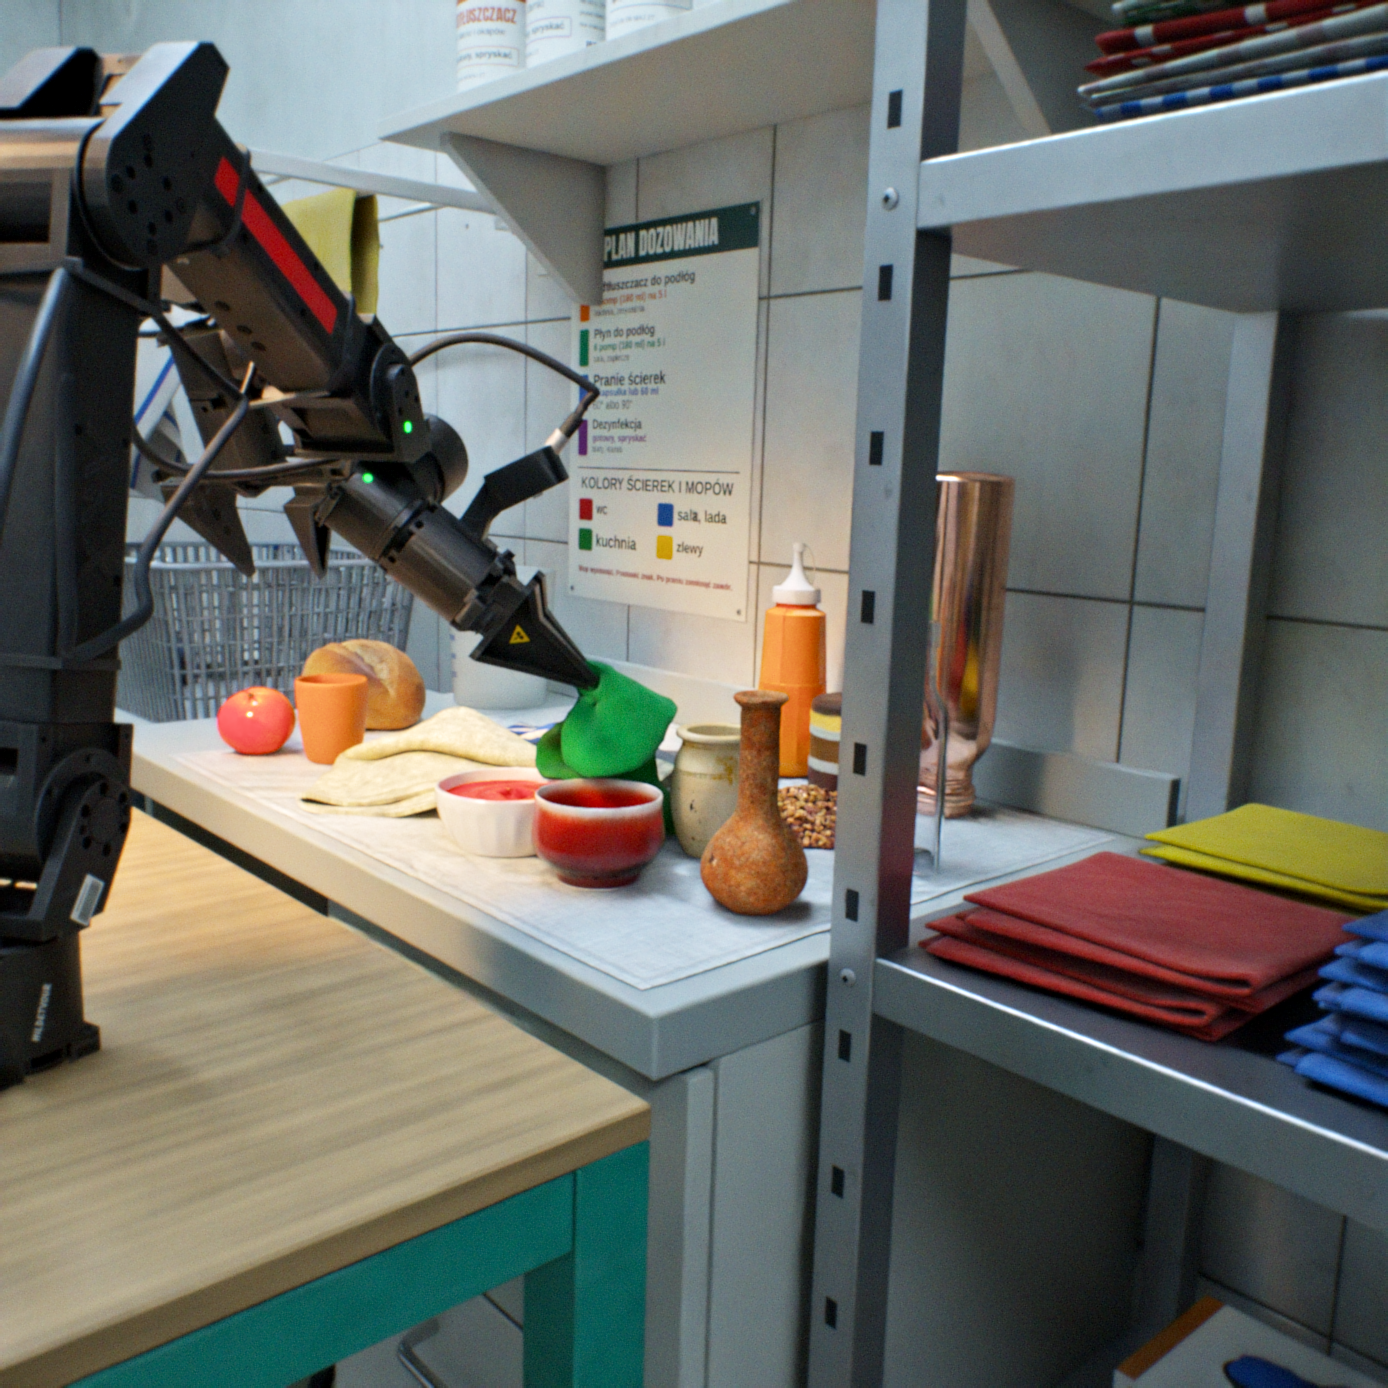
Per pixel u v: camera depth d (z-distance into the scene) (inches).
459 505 65.73
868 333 24.50
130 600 54.43
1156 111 23.08
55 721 21.36
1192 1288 38.36
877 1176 27.07
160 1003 24.52
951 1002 24.60
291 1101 20.95
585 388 32.61
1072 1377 36.24
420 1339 34.18
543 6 46.25
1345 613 34.24
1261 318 33.44
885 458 24.47
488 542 33.35
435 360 66.15
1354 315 33.42
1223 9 22.49
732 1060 26.50
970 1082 32.49
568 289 54.70
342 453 31.84
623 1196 21.10
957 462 42.92
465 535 32.87
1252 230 22.71
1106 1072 22.24
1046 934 24.66
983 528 36.88
